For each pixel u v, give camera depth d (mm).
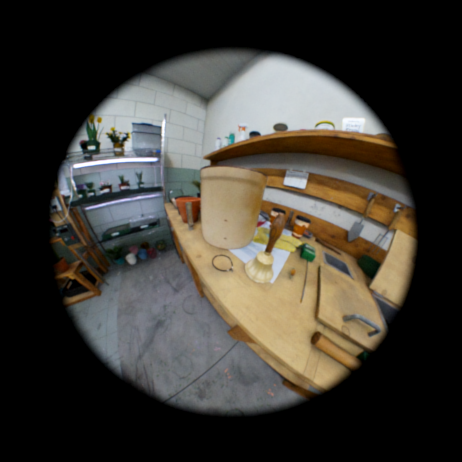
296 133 244
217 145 692
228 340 479
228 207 214
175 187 1171
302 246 325
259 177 190
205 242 302
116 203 652
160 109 451
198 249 265
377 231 180
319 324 90
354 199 244
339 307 97
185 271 1062
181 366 246
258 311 129
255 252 284
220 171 173
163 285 811
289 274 210
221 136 780
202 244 290
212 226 250
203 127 933
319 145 242
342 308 93
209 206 228
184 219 403
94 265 535
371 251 204
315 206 433
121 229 649
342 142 149
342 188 277
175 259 1205
